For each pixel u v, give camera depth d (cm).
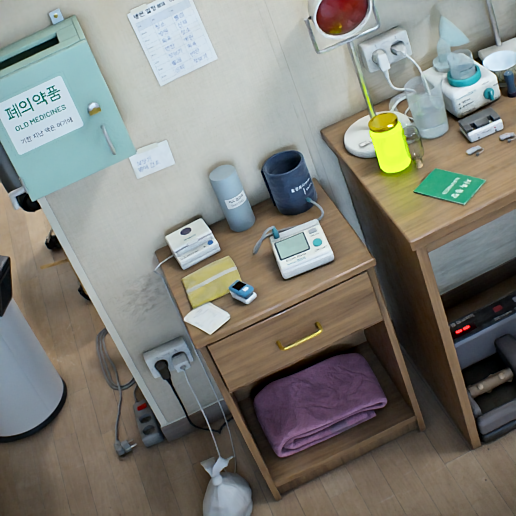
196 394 296.9
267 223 265.3
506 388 271.9
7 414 316.2
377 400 273.5
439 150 245.5
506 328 278.9
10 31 235.6
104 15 240.5
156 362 283.0
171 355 283.3
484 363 282.0
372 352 295.2
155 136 257.8
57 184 236.7
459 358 279.0
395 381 278.9
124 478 294.6
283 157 266.7
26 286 390.1
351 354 291.6
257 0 249.8
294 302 239.7
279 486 270.9
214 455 291.5
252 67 257.1
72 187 257.3
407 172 242.6
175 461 294.2
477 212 224.2
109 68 246.6
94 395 328.4
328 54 261.5
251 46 254.6
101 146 235.8
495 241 304.0
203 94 256.5
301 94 264.2
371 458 272.5
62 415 325.1
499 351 277.7
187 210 269.5
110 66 246.5
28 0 233.7
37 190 235.9
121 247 268.7
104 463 302.0
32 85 224.7
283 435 271.4
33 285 389.2
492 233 302.3
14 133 228.3
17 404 315.7
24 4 233.8
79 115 231.0
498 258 307.2
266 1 250.5
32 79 224.2
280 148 269.3
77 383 335.7
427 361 273.0
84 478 299.2
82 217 261.7
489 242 303.4
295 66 260.3
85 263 267.7
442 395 272.9
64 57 224.1
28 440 320.1
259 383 295.6
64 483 299.9
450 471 260.0
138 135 256.3
